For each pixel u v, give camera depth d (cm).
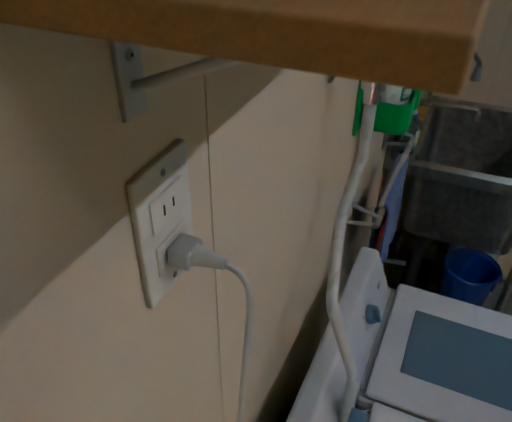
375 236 135.7
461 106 164.2
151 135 35.0
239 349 67.4
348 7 15.8
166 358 46.7
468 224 165.6
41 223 27.3
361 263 106.5
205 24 16.7
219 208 49.2
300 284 92.6
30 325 28.6
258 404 85.9
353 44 14.9
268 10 15.6
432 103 167.7
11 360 27.9
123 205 34.0
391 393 91.0
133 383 41.9
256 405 84.7
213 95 42.0
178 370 50.0
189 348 51.2
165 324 44.6
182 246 39.4
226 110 45.1
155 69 33.5
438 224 170.5
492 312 106.4
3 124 23.4
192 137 40.5
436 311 106.7
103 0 17.9
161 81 29.5
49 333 30.3
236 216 53.9
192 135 40.4
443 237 172.6
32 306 28.3
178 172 38.4
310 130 72.3
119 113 31.1
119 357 38.7
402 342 100.2
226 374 64.9
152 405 46.4
